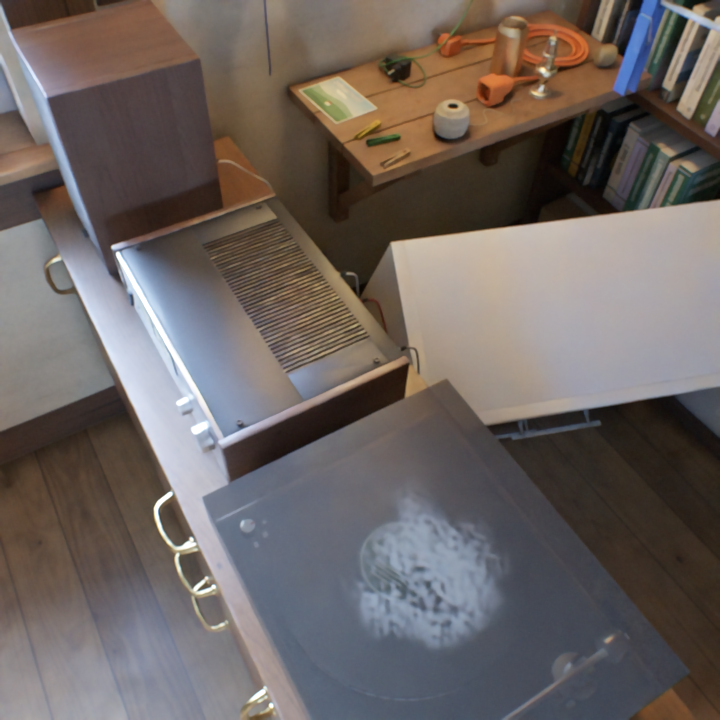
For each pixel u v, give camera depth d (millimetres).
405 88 1530
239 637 1097
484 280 1261
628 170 1832
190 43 1349
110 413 1975
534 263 1278
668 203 1745
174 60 1046
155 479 1873
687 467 1935
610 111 1802
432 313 1240
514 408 1233
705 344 1296
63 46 1061
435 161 1402
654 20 449
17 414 1795
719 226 1335
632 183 1837
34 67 1023
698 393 1904
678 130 1621
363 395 972
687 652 1630
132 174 1130
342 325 1016
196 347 985
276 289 1058
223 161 1330
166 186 1179
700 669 1608
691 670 1606
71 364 1770
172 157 1146
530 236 1284
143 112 1065
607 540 1795
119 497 1838
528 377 1244
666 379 1276
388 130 1431
